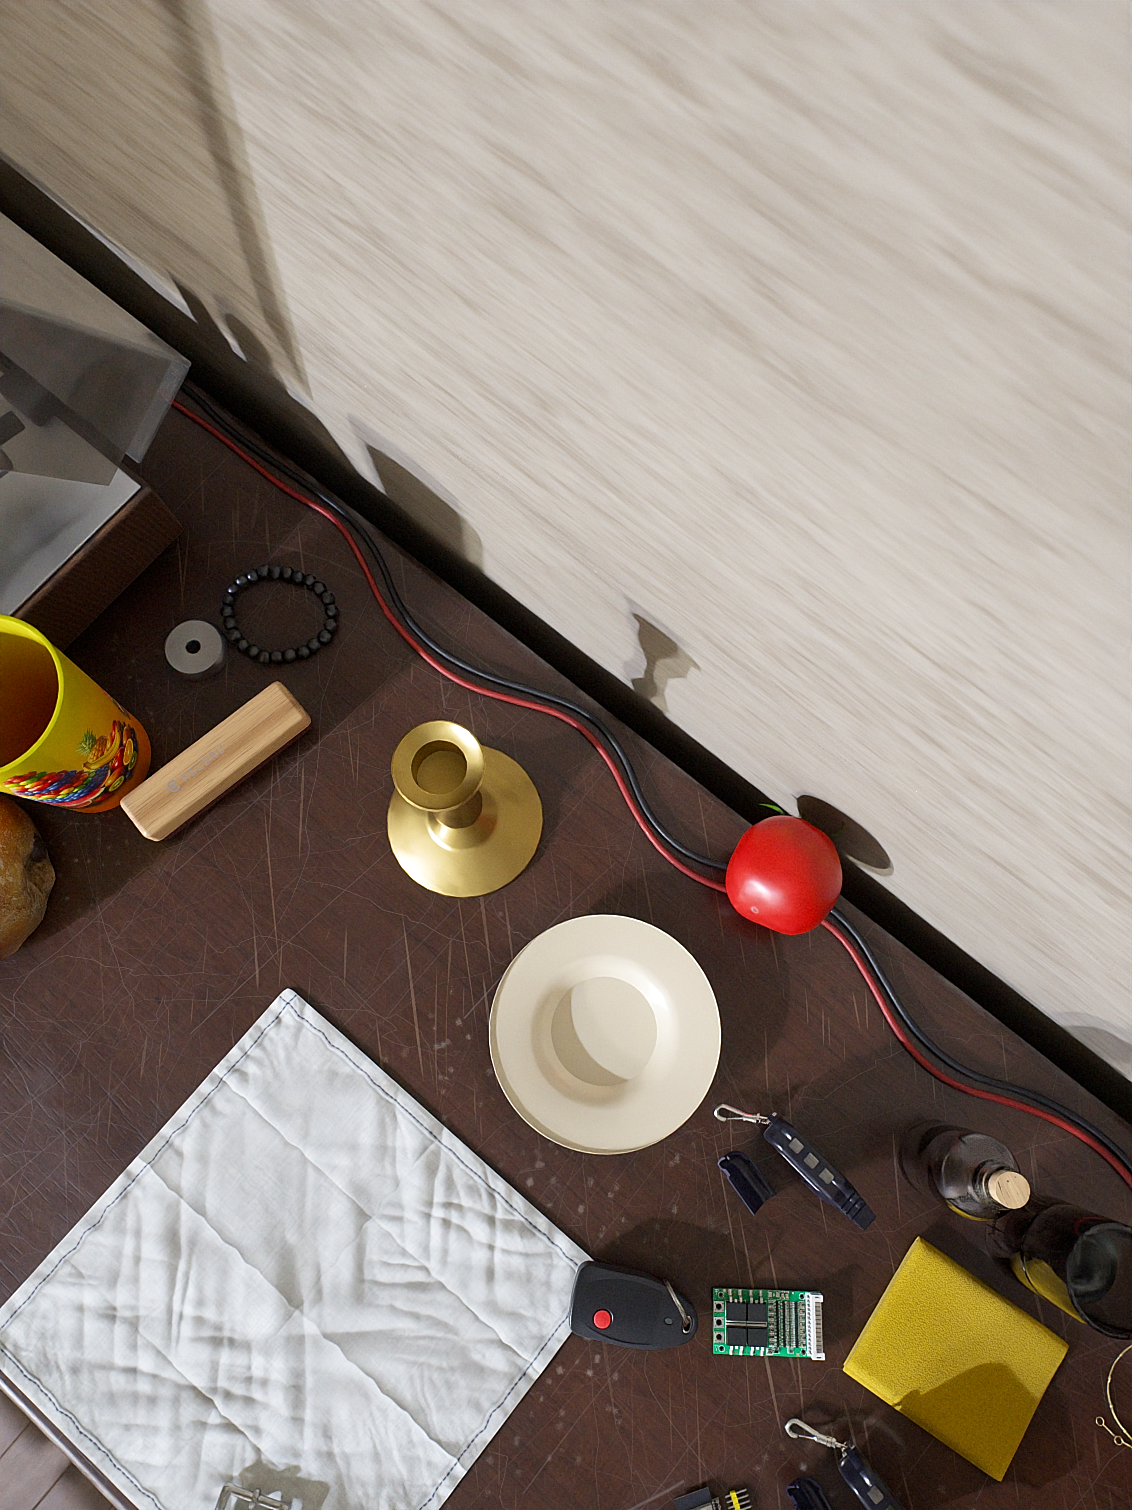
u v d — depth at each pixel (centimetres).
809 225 23.3
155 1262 53.0
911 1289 52.4
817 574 35.6
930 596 31.9
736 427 31.8
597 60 23.7
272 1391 51.6
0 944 53.8
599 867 58.0
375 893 57.6
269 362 58.6
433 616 61.4
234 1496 50.0
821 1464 51.0
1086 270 19.6
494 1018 54.5
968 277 21.5
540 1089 53.8
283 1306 52.5
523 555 55.2
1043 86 17.4
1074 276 19.8
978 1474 51.0
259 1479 50.7
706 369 30.4
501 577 61.2
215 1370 51.8
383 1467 50.8
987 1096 54.7
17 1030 55.8
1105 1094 61.4
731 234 25.3
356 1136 54.4
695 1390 51.8
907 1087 55.2
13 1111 54.8
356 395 53.0
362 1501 50.5
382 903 57.5
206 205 46.5
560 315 33.5
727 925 57.2
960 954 58.8
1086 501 24.3
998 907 49.0
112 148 48.7
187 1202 53.7
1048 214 19.2
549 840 58.3
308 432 64.5
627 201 26.9
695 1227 53.6
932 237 21.3
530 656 60.9
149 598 61.7
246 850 58.1
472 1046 55.7
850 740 45.1
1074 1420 51.5
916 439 26.6
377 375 48.8
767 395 29.4
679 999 54.9
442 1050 55.6
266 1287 52.7
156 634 61.1
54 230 67.3
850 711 42.7
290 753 59.5
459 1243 53.2
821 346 26.3
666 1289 51.5
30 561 54.5
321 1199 53.7
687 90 22.6
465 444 48.2
